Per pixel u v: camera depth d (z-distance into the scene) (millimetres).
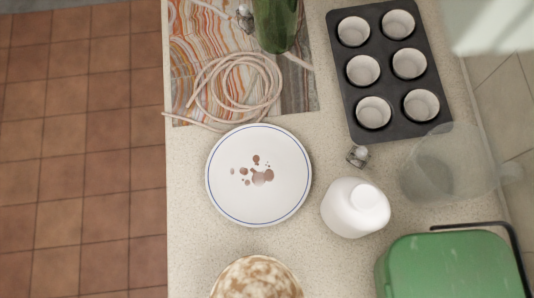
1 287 1544
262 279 642
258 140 721
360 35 787
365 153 644
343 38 787
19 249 1587
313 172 707
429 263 480
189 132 741
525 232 625
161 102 1766
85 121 1751
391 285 475
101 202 1633
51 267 1560
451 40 187
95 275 1543
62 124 1751
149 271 1539
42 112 1773
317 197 692
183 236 681
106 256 1564
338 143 722
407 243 488
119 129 1733
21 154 1714
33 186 1667
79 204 1634
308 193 695
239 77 771
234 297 632
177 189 707
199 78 770
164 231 1585
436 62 766
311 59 777
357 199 492
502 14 160
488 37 176
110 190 1648
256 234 676
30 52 1874
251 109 742
